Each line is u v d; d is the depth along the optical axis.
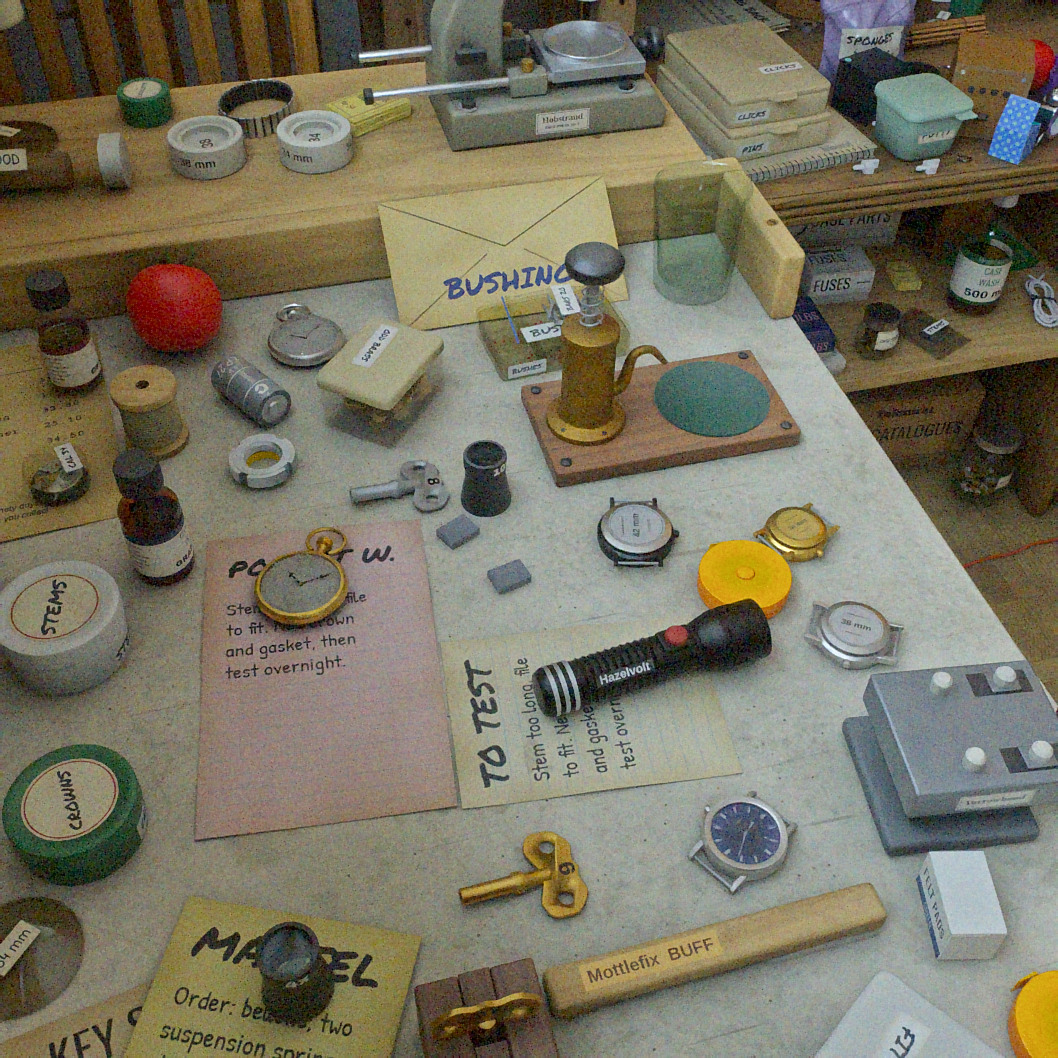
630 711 0.609
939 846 0.550
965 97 1.418
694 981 0.514
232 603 0.653
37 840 0.525
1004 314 1.749
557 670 0.592
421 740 0.595
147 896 0.537
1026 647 1.809
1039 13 1.739
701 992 0.511
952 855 0.529
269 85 0.927
